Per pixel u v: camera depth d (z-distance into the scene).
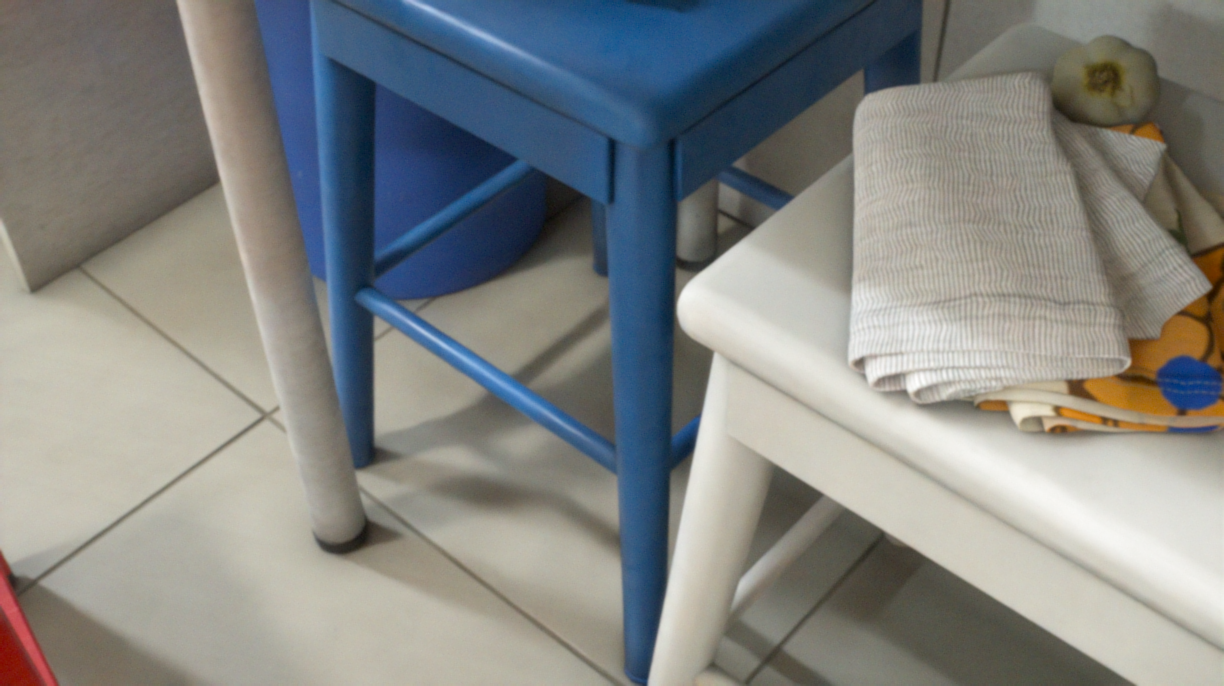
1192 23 0.869
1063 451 0.484
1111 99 0.599
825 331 0.529
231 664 0.944
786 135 1.184
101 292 1.224
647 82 0.652
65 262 1.237
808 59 0.730
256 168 0.765
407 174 1.106
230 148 0.753
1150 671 0.483
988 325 0.498
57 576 0.998
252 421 1.109
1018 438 0.488
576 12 0.699
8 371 1.152
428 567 1.005
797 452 0.557
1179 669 0.472
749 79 0.684
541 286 1.225
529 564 1.006
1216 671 0.460
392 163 1.096
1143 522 0.460
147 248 1.268
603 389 1.133
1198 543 0.453
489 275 1.227
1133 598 0.470
